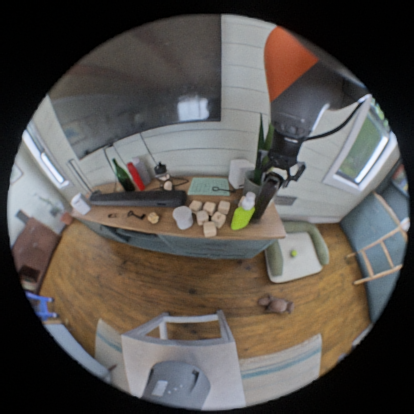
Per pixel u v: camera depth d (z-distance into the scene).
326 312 0.334
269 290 0.645
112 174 0.691
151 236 0.687
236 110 0.359
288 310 0.442
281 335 0.351
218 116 0.320
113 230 0.672
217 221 0.399
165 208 0.505
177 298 0.641
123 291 0.607
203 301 0.632
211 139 0.505
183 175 0.723
